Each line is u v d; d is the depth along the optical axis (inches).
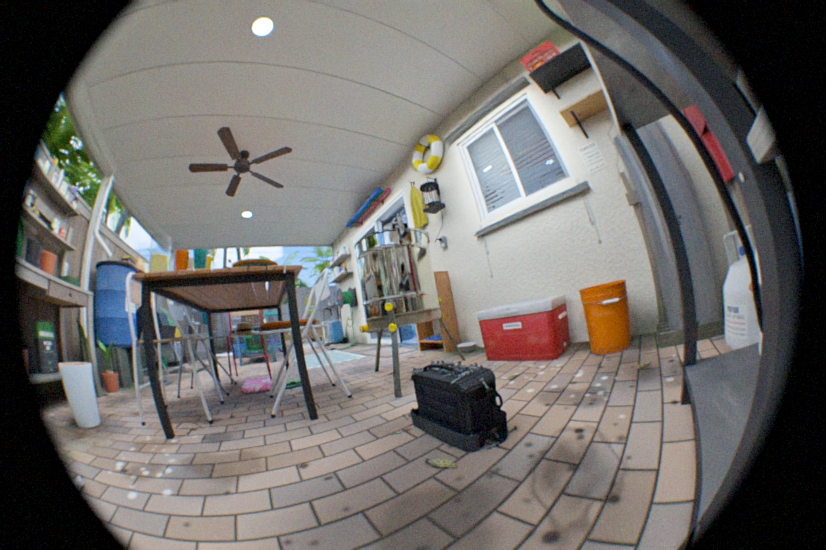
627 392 19.78
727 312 9.64
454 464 19.03
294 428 31.38
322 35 39.06
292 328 37.53
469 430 22.77
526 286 64.66
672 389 14.01
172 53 19.03
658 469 6.33
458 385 23.71
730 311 8.92
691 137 2.76
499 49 49.47
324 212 153.64
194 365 30.80
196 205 96.86
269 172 96.21
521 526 8.66
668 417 10.71
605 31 5.36
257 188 105.29
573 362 38.70
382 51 49.64
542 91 49.78
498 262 72.67
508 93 59.54
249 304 70.04
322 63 49.35
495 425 23.64
